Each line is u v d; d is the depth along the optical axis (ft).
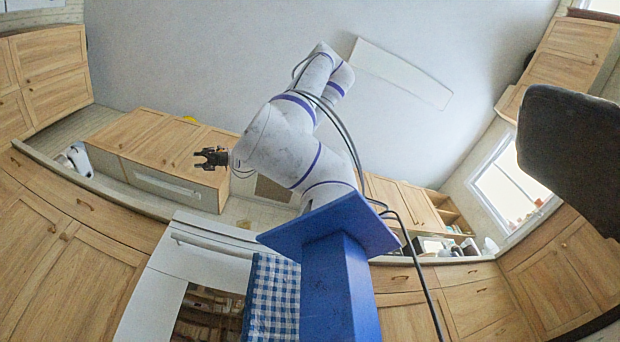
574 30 2.479
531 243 3.004
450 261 3.145
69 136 3.311
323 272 0.940
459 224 7.028
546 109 1.394
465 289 2.761
